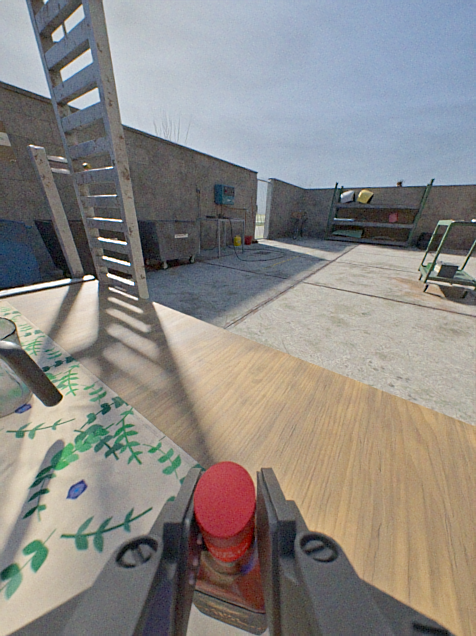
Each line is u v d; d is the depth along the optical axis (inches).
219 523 2.38
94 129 112.67
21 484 9.66
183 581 2.17
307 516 9.05
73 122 26.32
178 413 13.42
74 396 14.27
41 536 8.17
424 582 7.51
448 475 10.73
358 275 133.44
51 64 24.87
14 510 8.83
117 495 9.43
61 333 21.37
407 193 294.93
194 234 135.65
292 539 2.26
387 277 131.64
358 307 84.94
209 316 72.33
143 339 20.95
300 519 2.81
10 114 88.92
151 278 110.21
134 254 29.19
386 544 8.36
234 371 17.21
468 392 44.41
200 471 3.59
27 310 25.75
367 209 326.34
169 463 10.71
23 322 23.01
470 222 84.81
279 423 13.05
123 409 13.49
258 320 71.02
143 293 32.08
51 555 7.73
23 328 21.89
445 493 10.01
